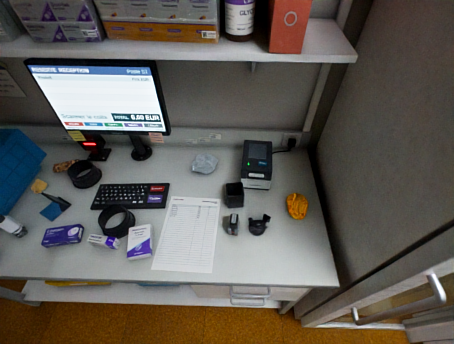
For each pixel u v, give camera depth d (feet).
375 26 2.124
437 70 1.443
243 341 4.580
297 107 3.240
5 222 2.535
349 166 2.559
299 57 1.872
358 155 2.372
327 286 2.439
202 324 4.755
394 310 1.886
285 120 3.421
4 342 4.546
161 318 4.817
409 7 1.697
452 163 1.327
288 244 2.721
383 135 1.968
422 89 1.558
